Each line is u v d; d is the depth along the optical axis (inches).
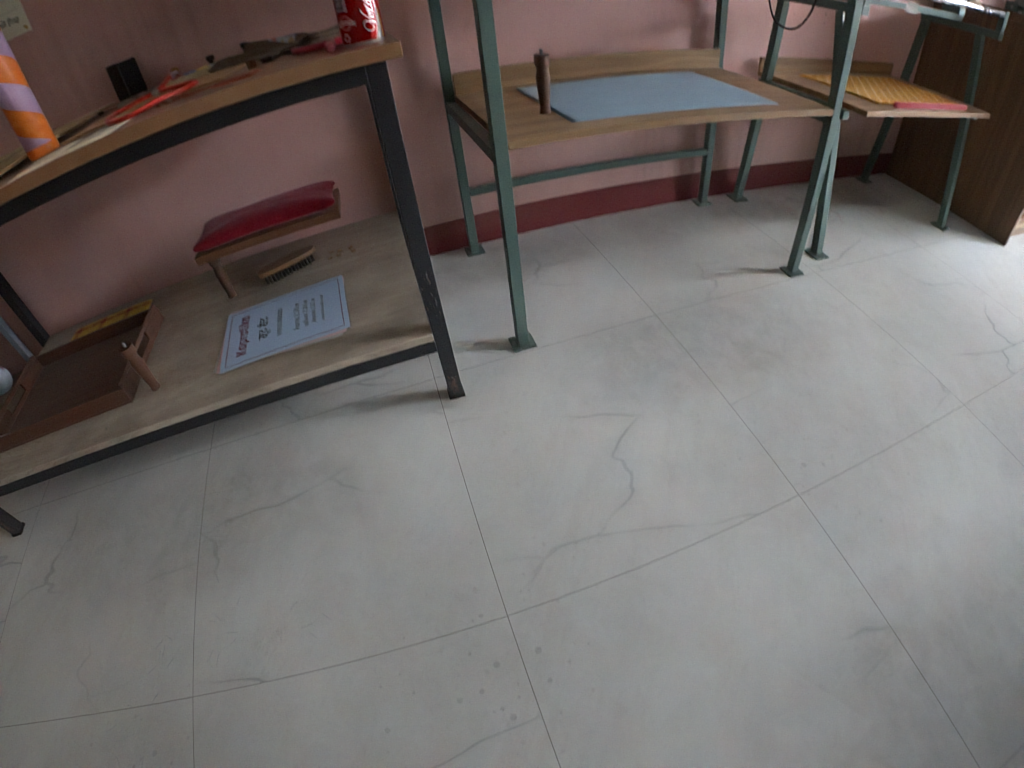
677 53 49.21
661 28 48.95
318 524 36.38
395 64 44.32
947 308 47.69
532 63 46.17
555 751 24.45
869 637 26.14
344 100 45.23
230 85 21.51
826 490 34.13
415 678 28.01
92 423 35.59
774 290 51.74
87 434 34.68
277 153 46.53
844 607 27.85
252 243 42.86
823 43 54.54
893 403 39.05
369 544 34.94
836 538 31.34
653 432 39.80
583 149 58.14
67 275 45.01
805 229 49.11
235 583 33.04
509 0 42.81
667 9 47.36
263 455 41.69
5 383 45.49
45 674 27.13
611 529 34.24
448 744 25.10
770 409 40.18
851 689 24.20
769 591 29.56
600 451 39.02
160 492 39.50
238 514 37.42
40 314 46.27
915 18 53.77
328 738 25.40
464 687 27.49
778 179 70.32
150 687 27.19
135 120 21.05
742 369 43.74
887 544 30.28
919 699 22.74
